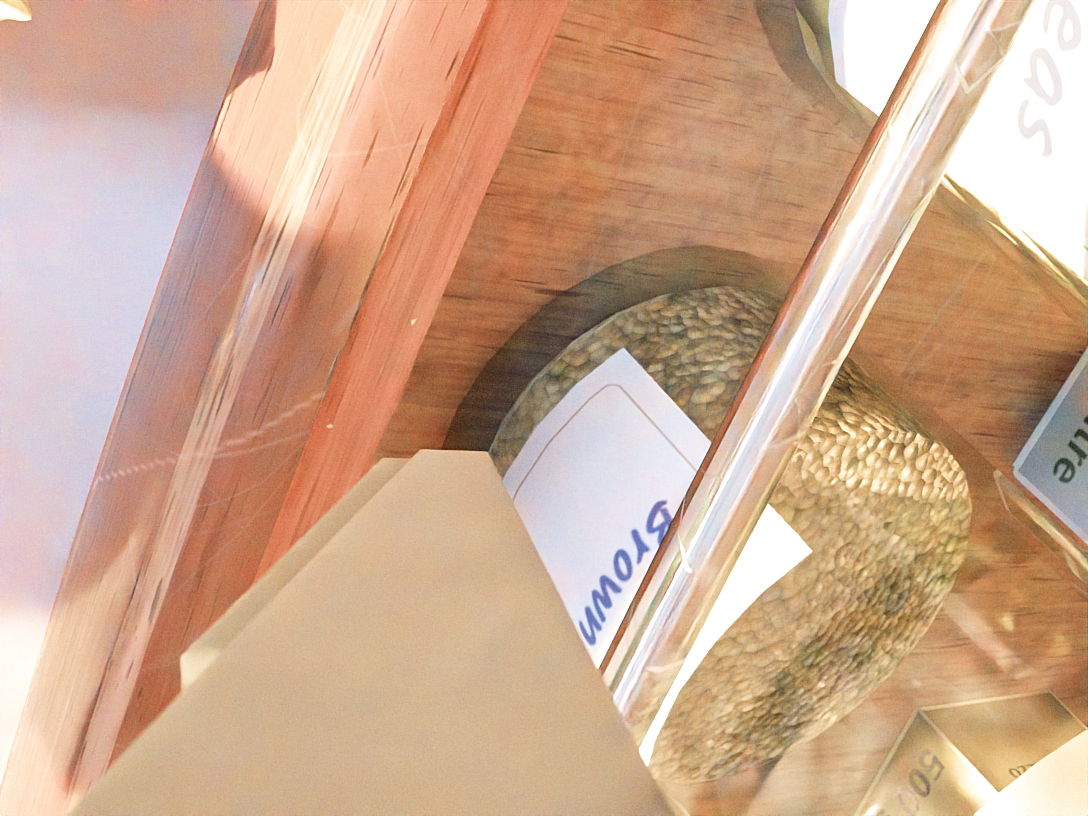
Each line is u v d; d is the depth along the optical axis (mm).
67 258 219
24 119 205
